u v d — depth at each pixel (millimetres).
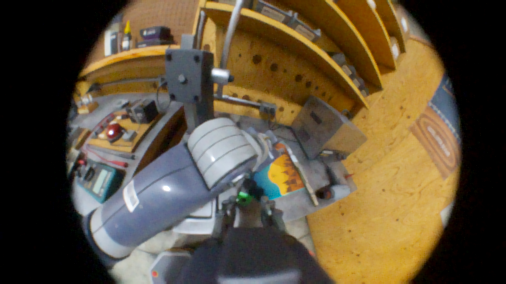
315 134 470
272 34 233
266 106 532
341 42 258
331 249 604
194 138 78
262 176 352
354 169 639
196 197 65
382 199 380
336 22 156
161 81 284
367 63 261
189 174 69
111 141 100
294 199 330
